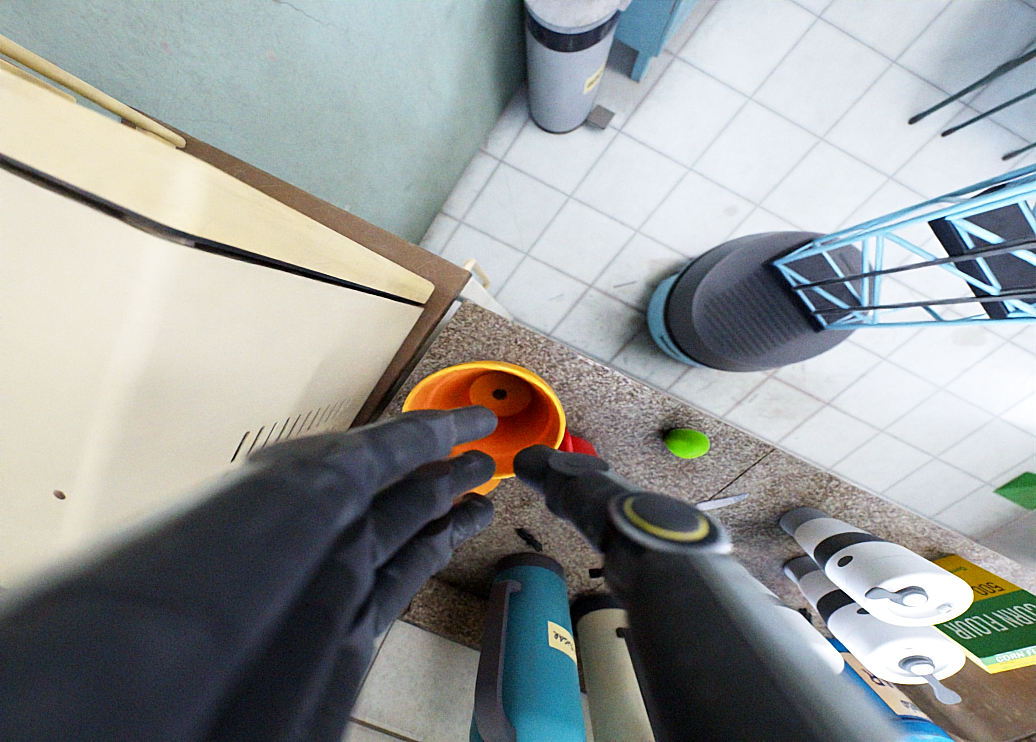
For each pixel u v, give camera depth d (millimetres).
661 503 74
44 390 122
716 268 807
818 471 353
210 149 323
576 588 432
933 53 869
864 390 1164
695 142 969
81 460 132
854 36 870
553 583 374
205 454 191
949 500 1275
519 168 1024
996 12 836
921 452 1222
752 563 398
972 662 576
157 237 109
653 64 919
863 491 357
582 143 991
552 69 748
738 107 936
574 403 349
